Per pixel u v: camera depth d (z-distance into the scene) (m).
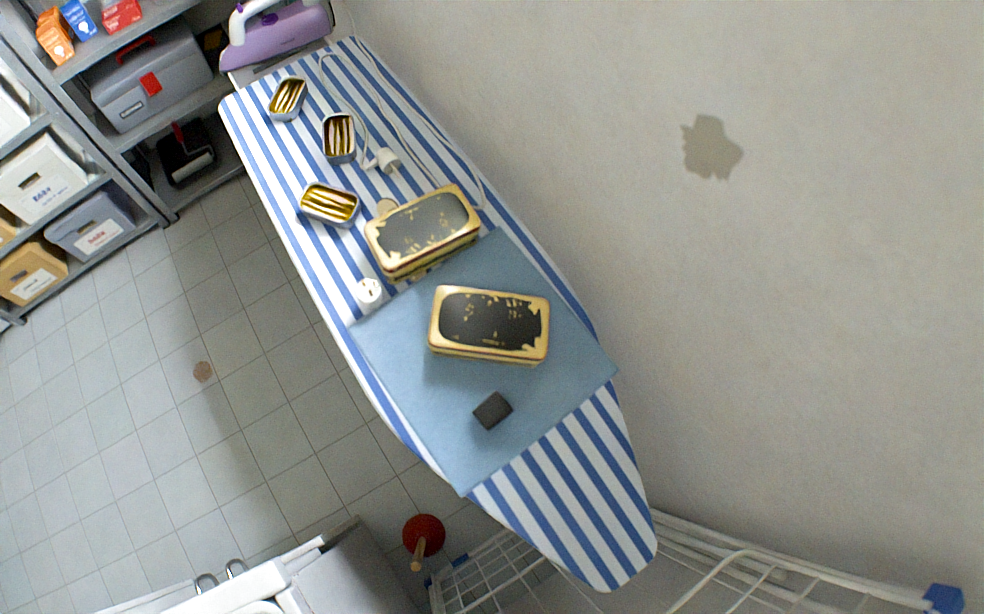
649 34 0.382
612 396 0.633
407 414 0.640
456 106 0.866
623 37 0.414
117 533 1.334
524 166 0.757
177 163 1.839
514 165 0.787
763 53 0.286
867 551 0.358
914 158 0.208
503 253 0.732
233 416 1.504
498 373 0.657
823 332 0.350
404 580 1.271
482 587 1.250
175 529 1.346
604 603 0.873
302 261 0.746
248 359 1.585
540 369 0.656
